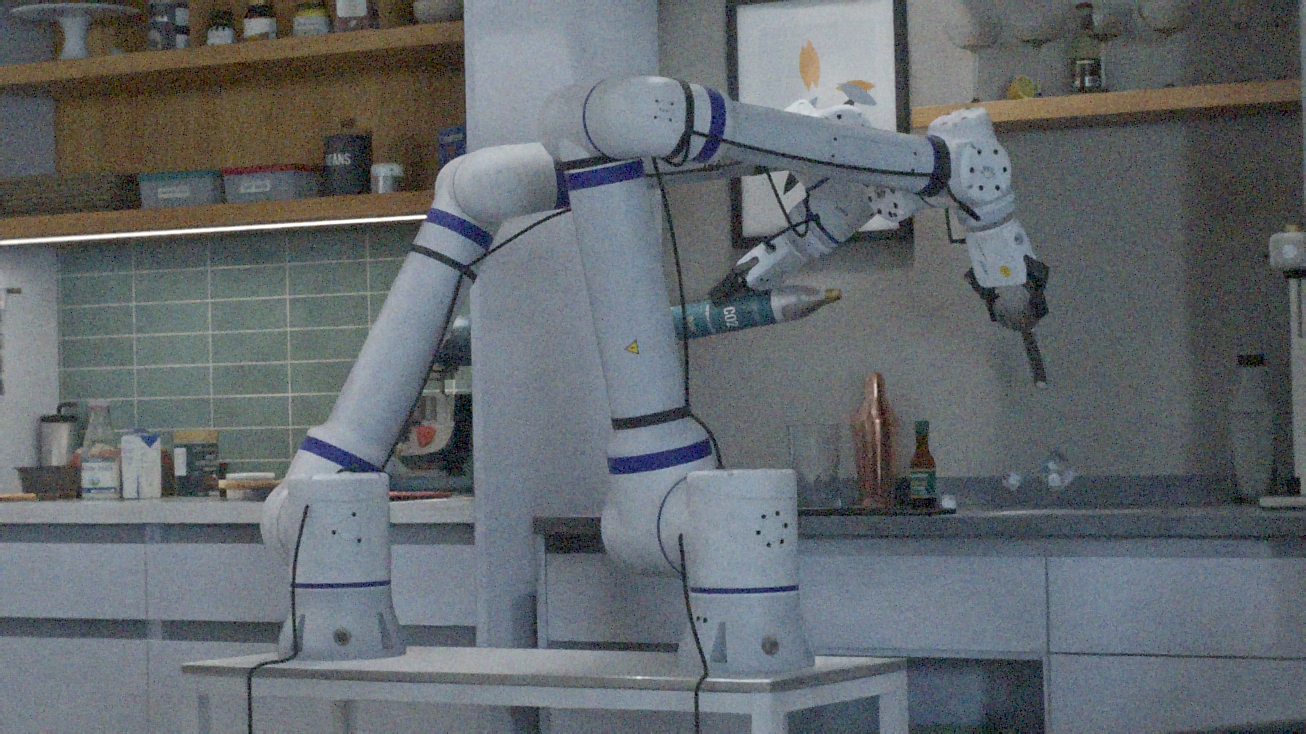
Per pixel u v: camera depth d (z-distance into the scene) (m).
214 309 6.565
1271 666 4.884
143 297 6.663
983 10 5.681
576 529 5.507
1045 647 5.079
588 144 4.716
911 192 4.920
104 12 6.503
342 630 4.963
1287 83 5.177
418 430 5.960
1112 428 5.552
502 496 5.554
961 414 5.702
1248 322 5.423
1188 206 5.480
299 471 5.202
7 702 6.073
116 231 6.360
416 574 5.580
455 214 5.269
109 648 5.942
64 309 6.776
